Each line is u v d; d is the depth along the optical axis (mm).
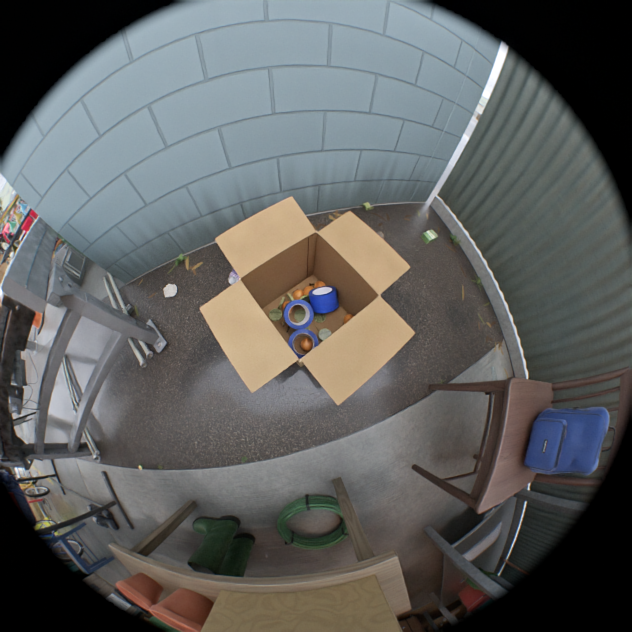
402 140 614
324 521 564
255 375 483
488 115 281
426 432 685
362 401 740
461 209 867
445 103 351
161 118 285
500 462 246
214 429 699
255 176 691
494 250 743
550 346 454
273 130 505
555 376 405
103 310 458
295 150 619
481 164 545
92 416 651
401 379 763
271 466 657
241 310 537
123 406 697
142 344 723
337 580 133
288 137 551
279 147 587
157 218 665
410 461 646
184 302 869
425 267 932
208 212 778
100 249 599
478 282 885
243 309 538
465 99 280
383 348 489
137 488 548
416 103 395
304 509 528
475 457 594
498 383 367
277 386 760
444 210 1000
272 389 757
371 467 650
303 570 433
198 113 337
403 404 730
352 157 705
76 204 327
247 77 267
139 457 618
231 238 544
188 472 625
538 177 254
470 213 816
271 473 647
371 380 765
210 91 275
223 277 906
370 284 563
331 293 731
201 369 775
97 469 530
